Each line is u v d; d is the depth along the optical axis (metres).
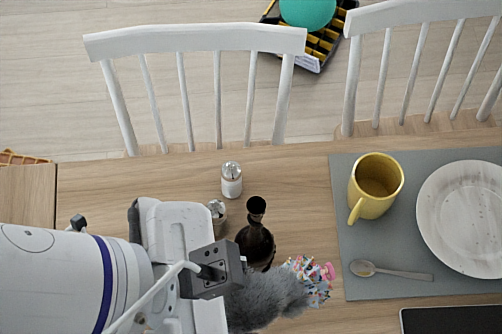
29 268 0.514
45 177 1.153
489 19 2.242
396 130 1.536
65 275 0.531
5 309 0.500
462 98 1.489
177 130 2.050
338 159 1.169
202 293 0.582
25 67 2.145
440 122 1.546
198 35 1.206
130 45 1.217
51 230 0.563
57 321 0.528
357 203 1.045
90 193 1.141
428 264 1.087
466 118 1.551
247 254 0.976
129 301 0.562
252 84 1.330
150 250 0.646
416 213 1.106
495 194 1.136
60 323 0.530
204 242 0.679
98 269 0.551
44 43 2.186
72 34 2.202
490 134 1.197
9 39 2.192
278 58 2.163
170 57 2.166
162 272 0.638
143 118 2.067
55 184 1.150
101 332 0.555
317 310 1.057
